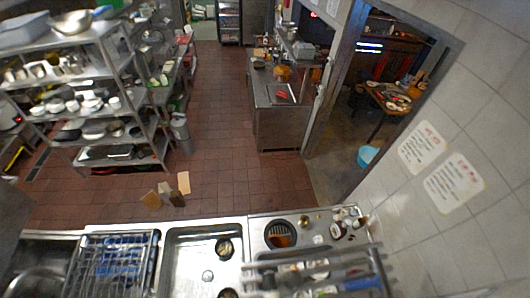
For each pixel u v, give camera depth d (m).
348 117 3.591
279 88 2.456
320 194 2.470
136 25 2.624
